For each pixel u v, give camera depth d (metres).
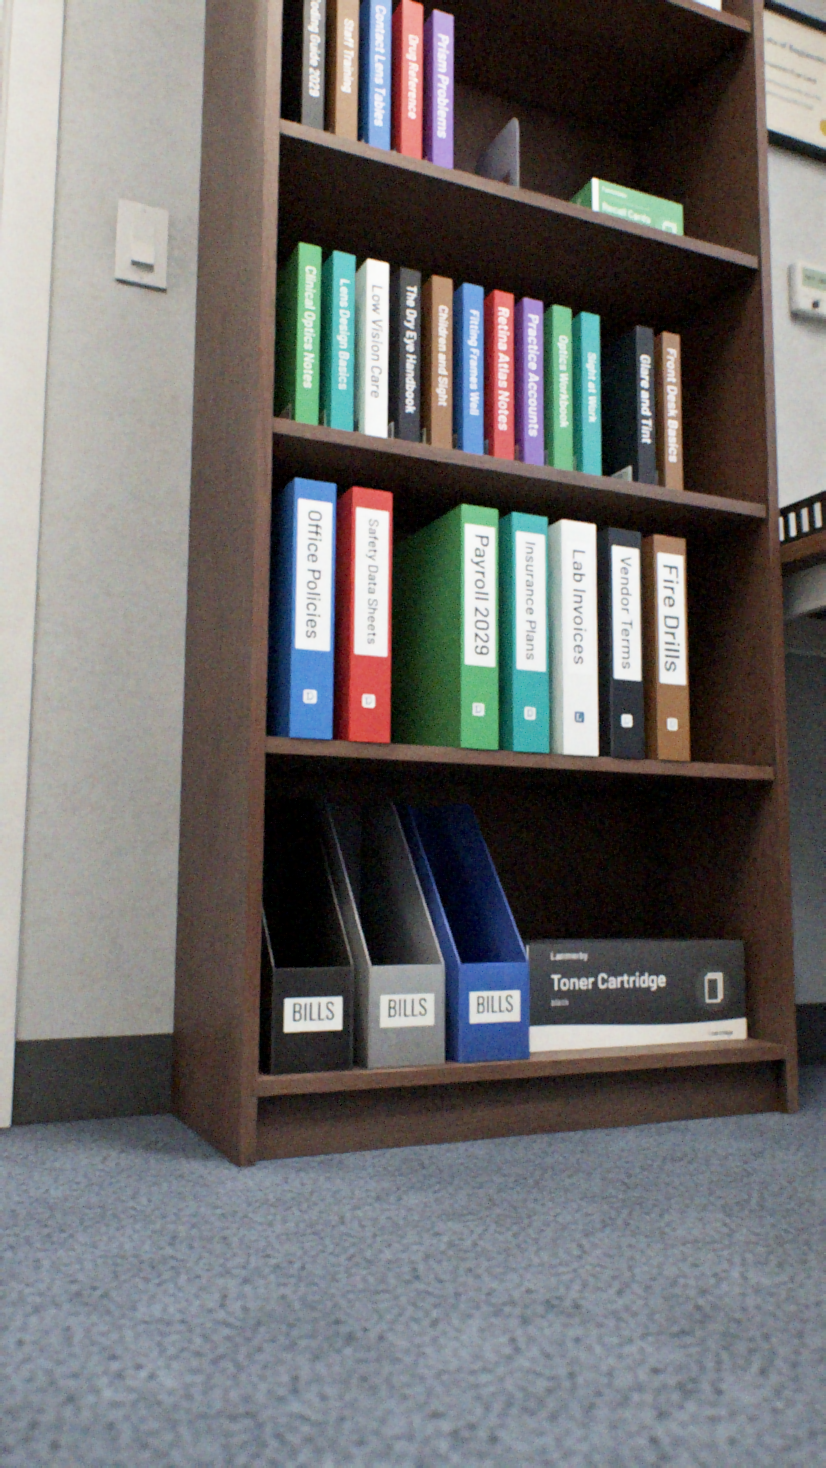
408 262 1.640
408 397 1.427
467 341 1.471
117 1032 1.464
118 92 1.598
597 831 1.764
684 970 1.536
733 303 1.697
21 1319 0.787
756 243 1.658
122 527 1.536
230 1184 1.139
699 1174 1.193
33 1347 0.741
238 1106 1.218
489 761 1.384
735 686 1.644
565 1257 0.927
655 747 1.491
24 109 1.525
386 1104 1.299
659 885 1.775
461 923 1.549
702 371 1.753
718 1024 1.550
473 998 1.356
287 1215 1.035
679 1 1.642
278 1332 0.768
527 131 1.851
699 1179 1.173
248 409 1.336
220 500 1.425
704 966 1.550
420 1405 0.664
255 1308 0.811
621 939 1.593
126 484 1.544
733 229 1.706
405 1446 0.615
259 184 1.349
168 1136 1.347
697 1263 0.915
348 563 1.344
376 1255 0.927
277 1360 0.724
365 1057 1.301
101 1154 1.257
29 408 1.486
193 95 1.644
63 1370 0.706
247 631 1.288
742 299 1.679
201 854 1.410
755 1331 0.777
